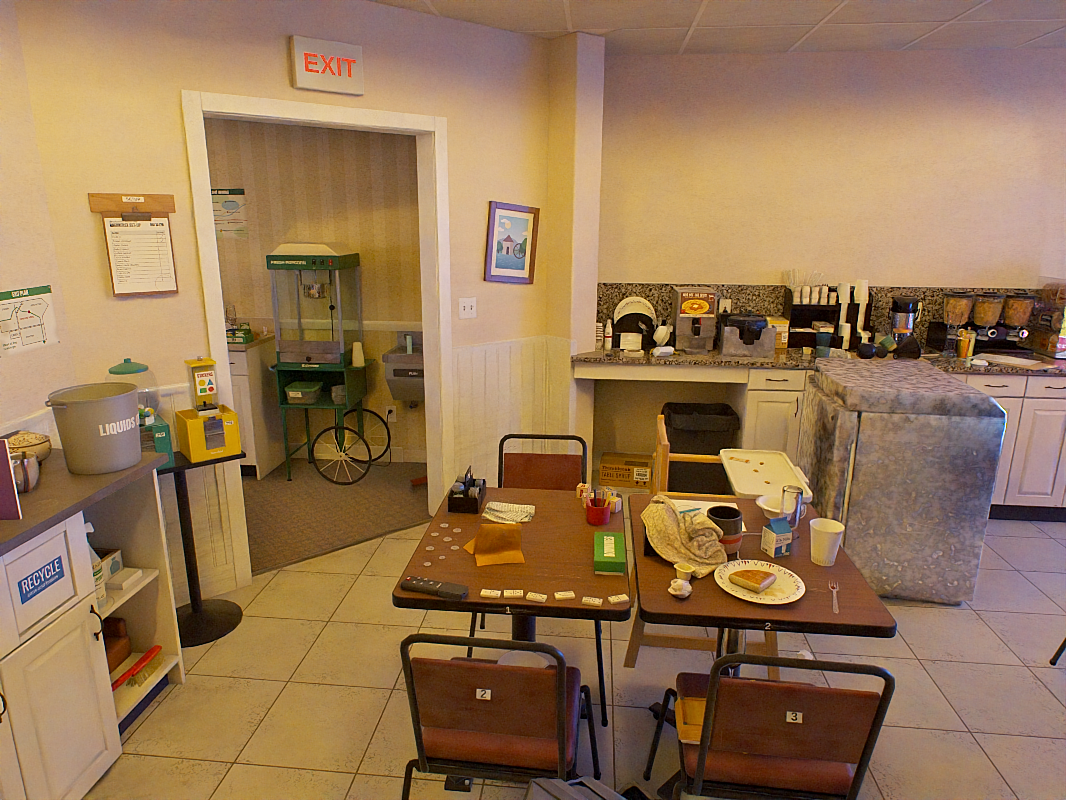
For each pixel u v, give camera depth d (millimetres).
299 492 4346
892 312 4124
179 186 2752
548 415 4220
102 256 2636
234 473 3104
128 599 2495
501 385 3985
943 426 2909
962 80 3946
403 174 4399
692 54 4048
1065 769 2190
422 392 4476
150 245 2704
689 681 1885
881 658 2737
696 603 1736
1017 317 4037
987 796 2087
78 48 2464
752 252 4299
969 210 4112
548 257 4003
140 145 2641
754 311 4369
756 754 1631
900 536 3056
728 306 4372
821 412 3204
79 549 1996
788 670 2662
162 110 2664
